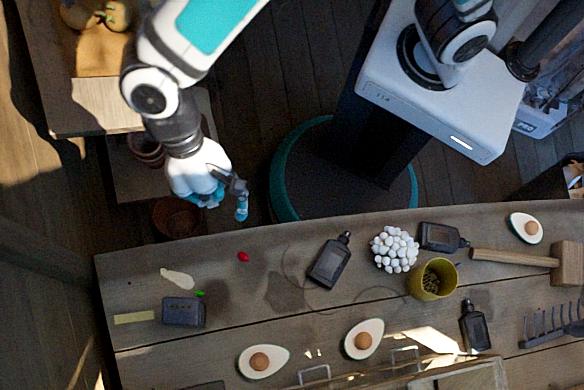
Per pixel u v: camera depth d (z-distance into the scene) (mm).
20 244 508
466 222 961
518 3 635
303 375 870
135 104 425
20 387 516
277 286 840
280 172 1375
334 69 1643
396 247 829
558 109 1799
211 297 801
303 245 849
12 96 635
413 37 690
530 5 631
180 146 503
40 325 601
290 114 1606
